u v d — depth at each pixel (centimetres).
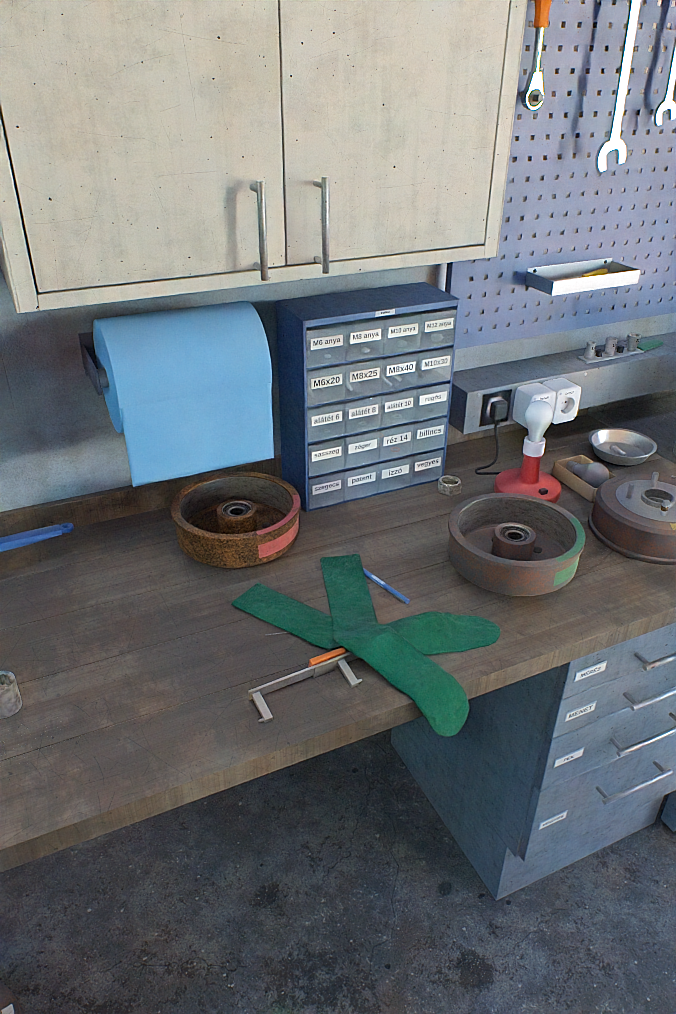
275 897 179.3
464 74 115.0
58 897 178.8
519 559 132.3
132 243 106.4
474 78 116.0
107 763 101.5
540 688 141.8
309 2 101.1
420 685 112.4
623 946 170.4
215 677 115.2
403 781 207.5
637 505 145.1
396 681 113.3
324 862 187.1
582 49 146.2
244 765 102.2
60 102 94.6
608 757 156.6
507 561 124.2
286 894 179.9
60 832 93.5
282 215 113.5
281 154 109.2
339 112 109.8
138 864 186.1
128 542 145.6
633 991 162.4
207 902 178.1
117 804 96.1
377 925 173.9
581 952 169.1
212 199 108.1
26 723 107.3
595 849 189.2
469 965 166.5
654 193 170.8
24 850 92.4
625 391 184.0
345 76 107.7
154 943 169.9
